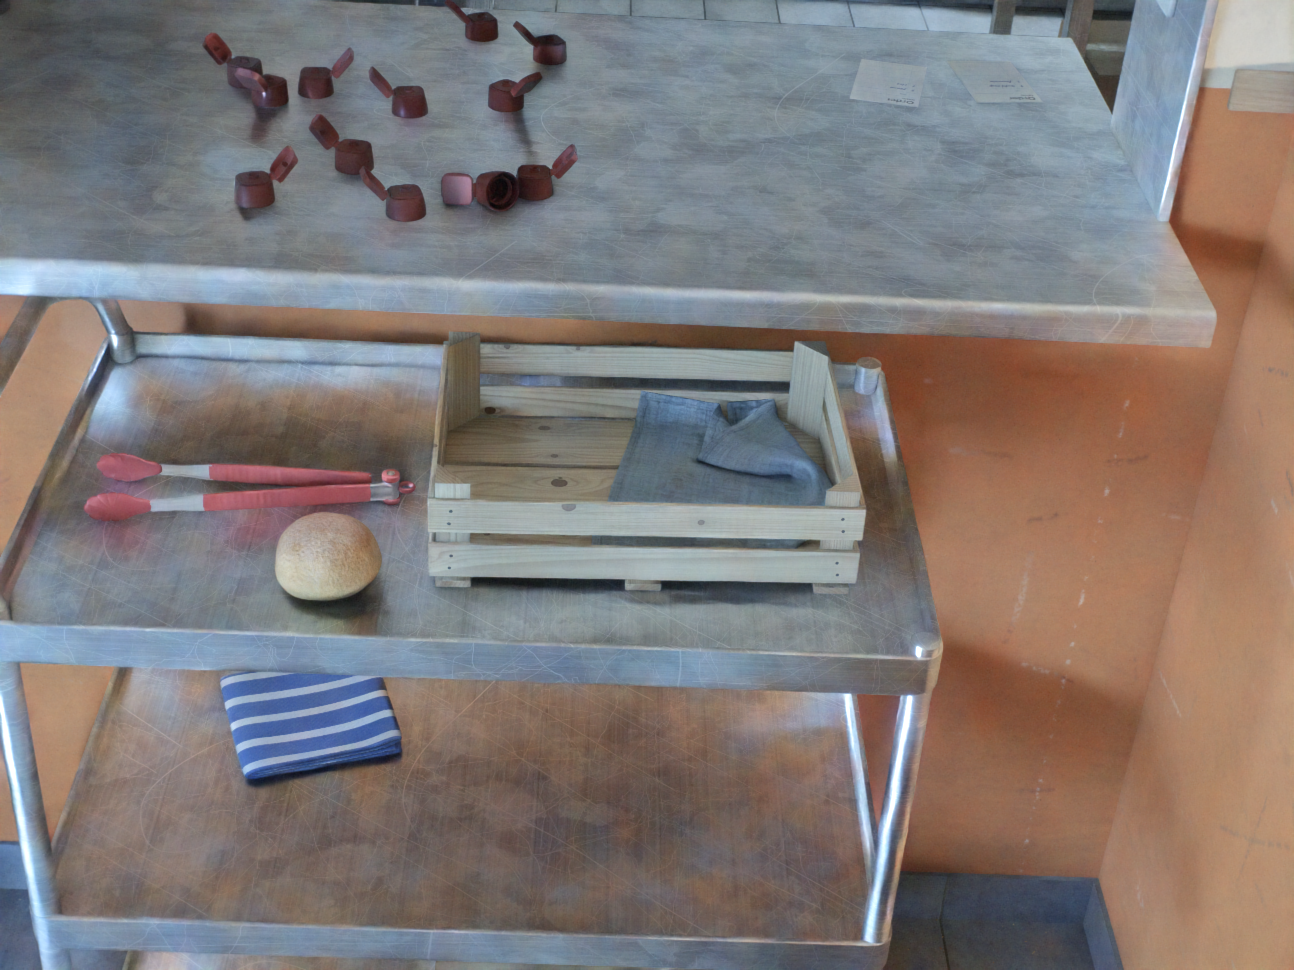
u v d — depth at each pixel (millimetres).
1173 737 2085
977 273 1725
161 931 1664
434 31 2156
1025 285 1711
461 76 2049
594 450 1742
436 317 1906
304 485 1677
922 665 1501
